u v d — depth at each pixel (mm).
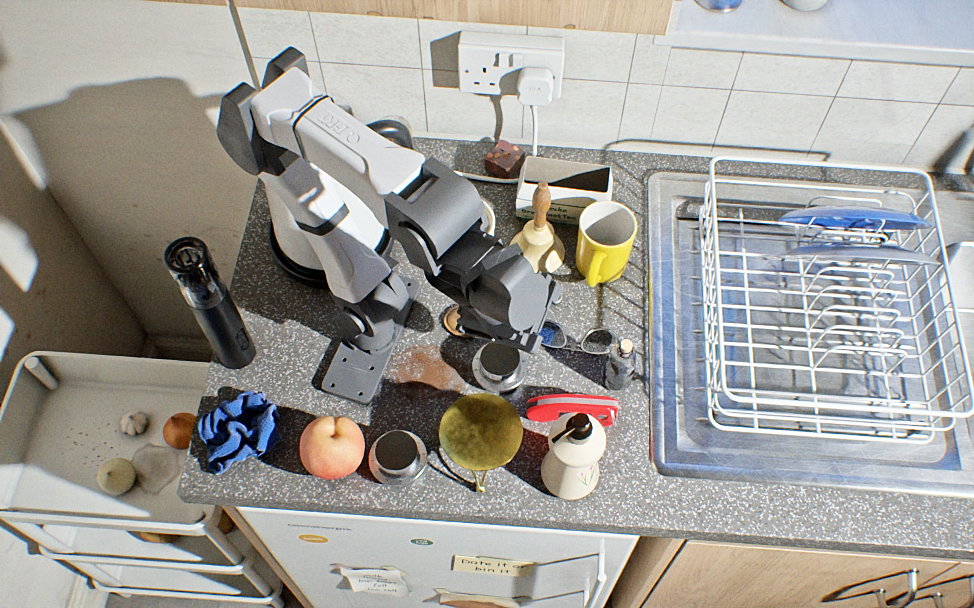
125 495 1484
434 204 811
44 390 1566
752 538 1125
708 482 1146
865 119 1322
